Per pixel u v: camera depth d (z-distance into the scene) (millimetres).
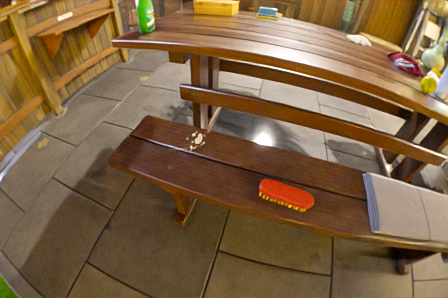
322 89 1090
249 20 874
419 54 2171
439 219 437
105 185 1050
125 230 880
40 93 1282
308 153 1270
